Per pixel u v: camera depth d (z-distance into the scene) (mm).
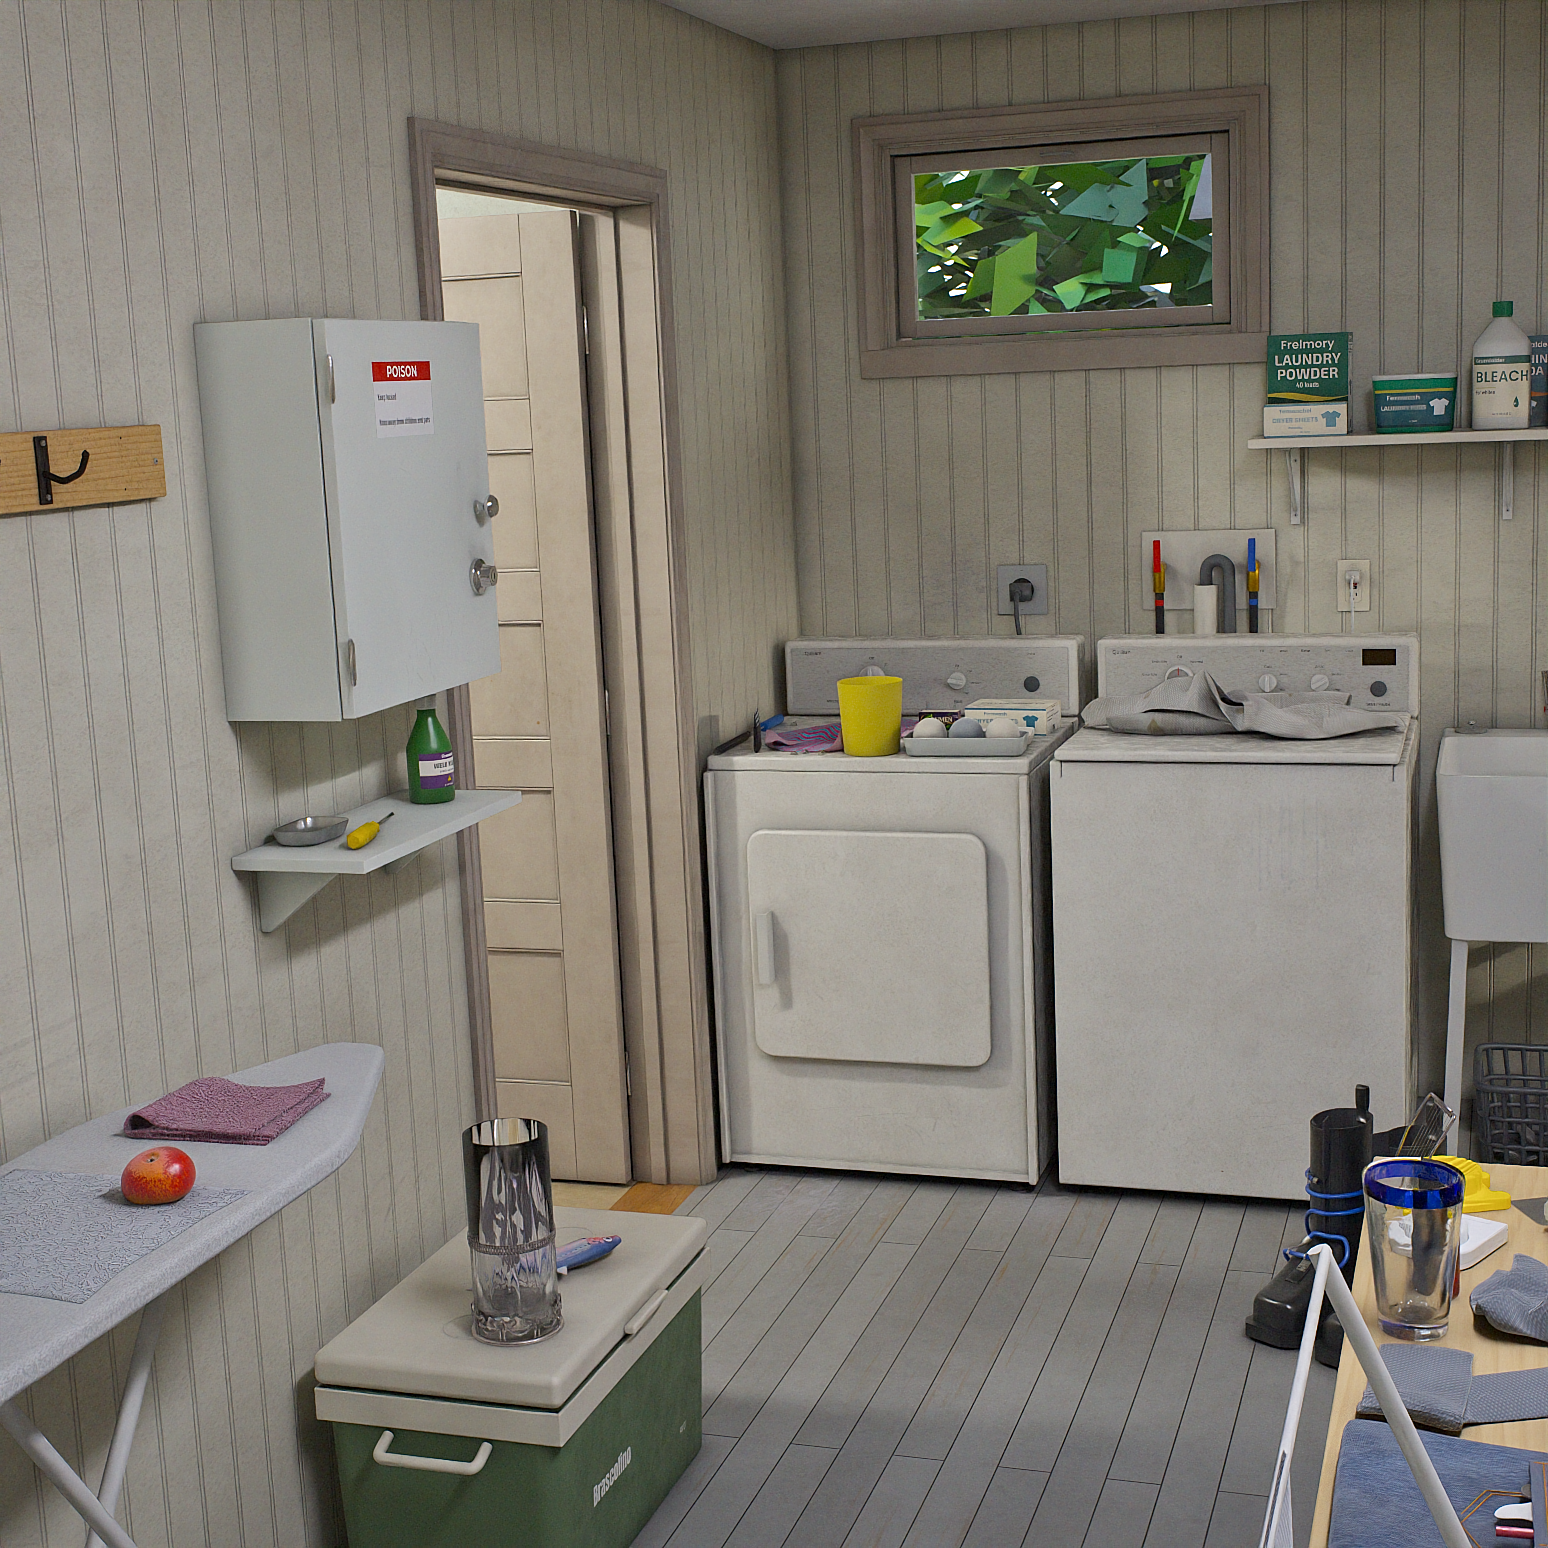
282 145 3097
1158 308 5032
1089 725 4669
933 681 5079
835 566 5347
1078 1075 4549
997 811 4513
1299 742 4400
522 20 3842
